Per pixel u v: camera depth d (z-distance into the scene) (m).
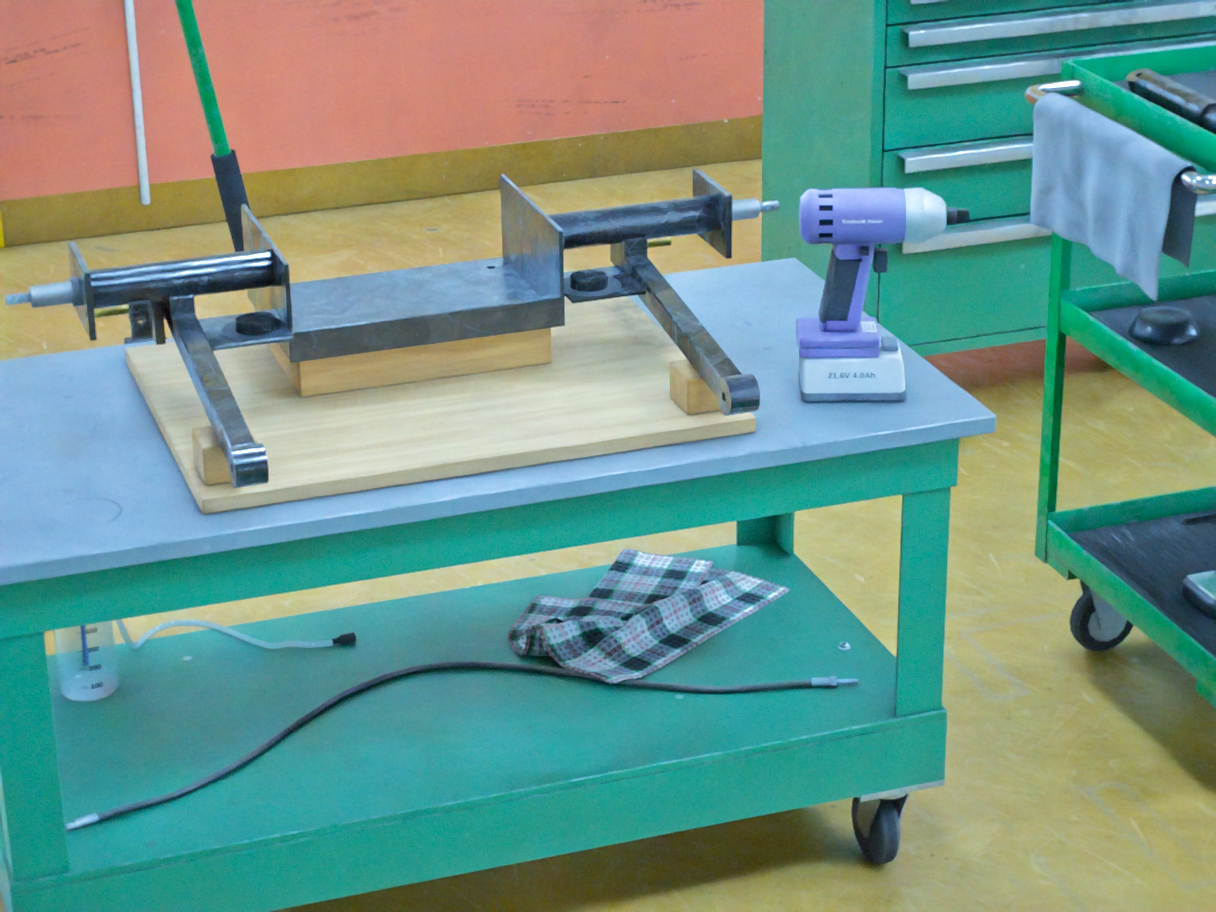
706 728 3.124
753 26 5.879
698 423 2.931
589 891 3.238
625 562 3.520
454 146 5.754
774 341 3.209
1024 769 3.492
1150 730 3.582
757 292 3.369
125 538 2.720
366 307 3.107
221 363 3.119
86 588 2.736
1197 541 3.721
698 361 2.933
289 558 2.799
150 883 2.890
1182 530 3.755
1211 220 4.592
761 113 5.965
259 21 5.511
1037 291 4.529
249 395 3.026
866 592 3.978
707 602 3.403
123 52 5.442
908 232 2.953
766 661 3.276
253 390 3.040
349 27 5.579
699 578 3.480
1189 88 3.468
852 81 4.351
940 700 3.154
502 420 2.947
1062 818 3.378
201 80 4.173
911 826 3.365
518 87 5.752
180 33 5.466
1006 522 4.198
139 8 5.419
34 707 2.772
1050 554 3.722
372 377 3.034
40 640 2.746
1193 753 3.524
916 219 2.946
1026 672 3.739
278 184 5.654
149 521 2.757
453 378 3.065
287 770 3.048
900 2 4.243
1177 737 3.564
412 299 3.130
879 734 3.137
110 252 5.471
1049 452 3.671
